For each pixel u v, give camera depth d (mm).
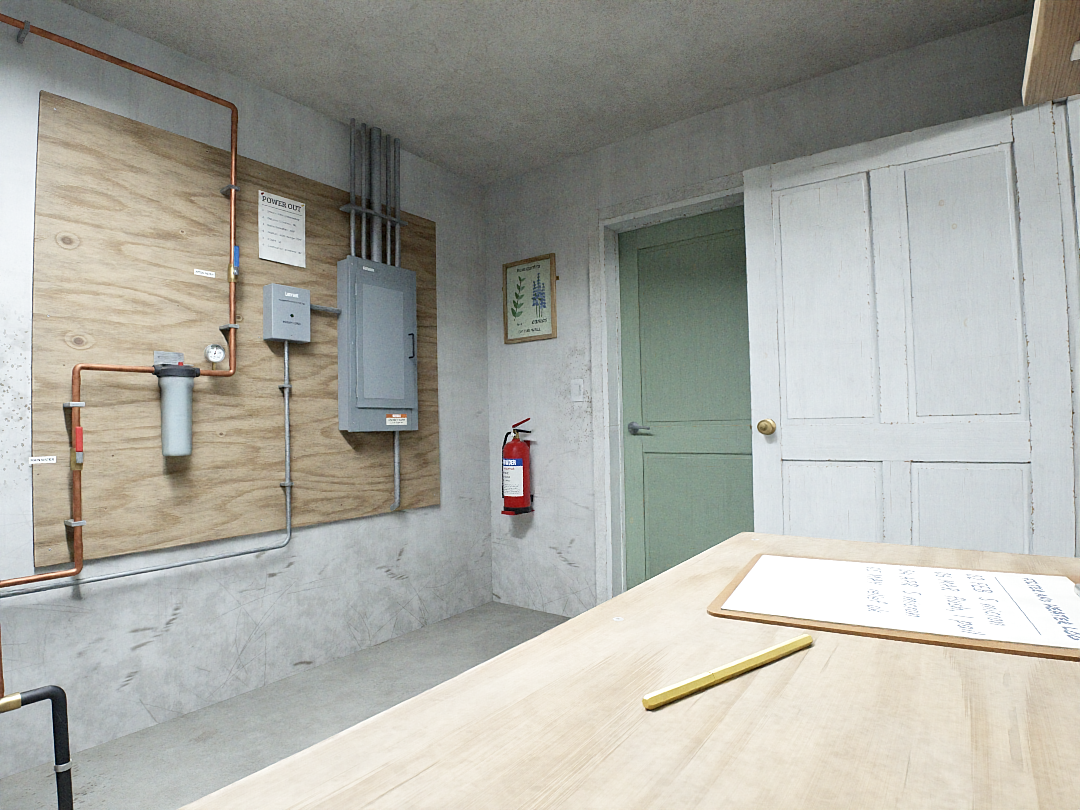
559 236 3157
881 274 2044
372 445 2760
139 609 1964
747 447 2680
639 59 2260
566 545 3123
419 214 3059
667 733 278
